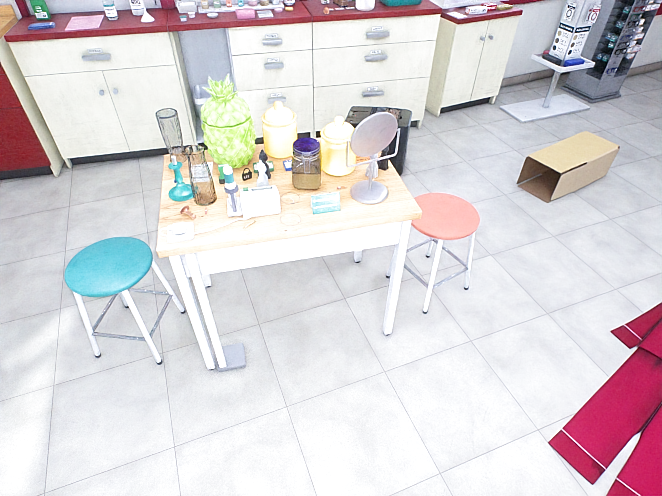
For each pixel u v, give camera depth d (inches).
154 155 126.15
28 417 67.98
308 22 108.67
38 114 112.04
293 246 59.36
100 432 66.25
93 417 68.00
